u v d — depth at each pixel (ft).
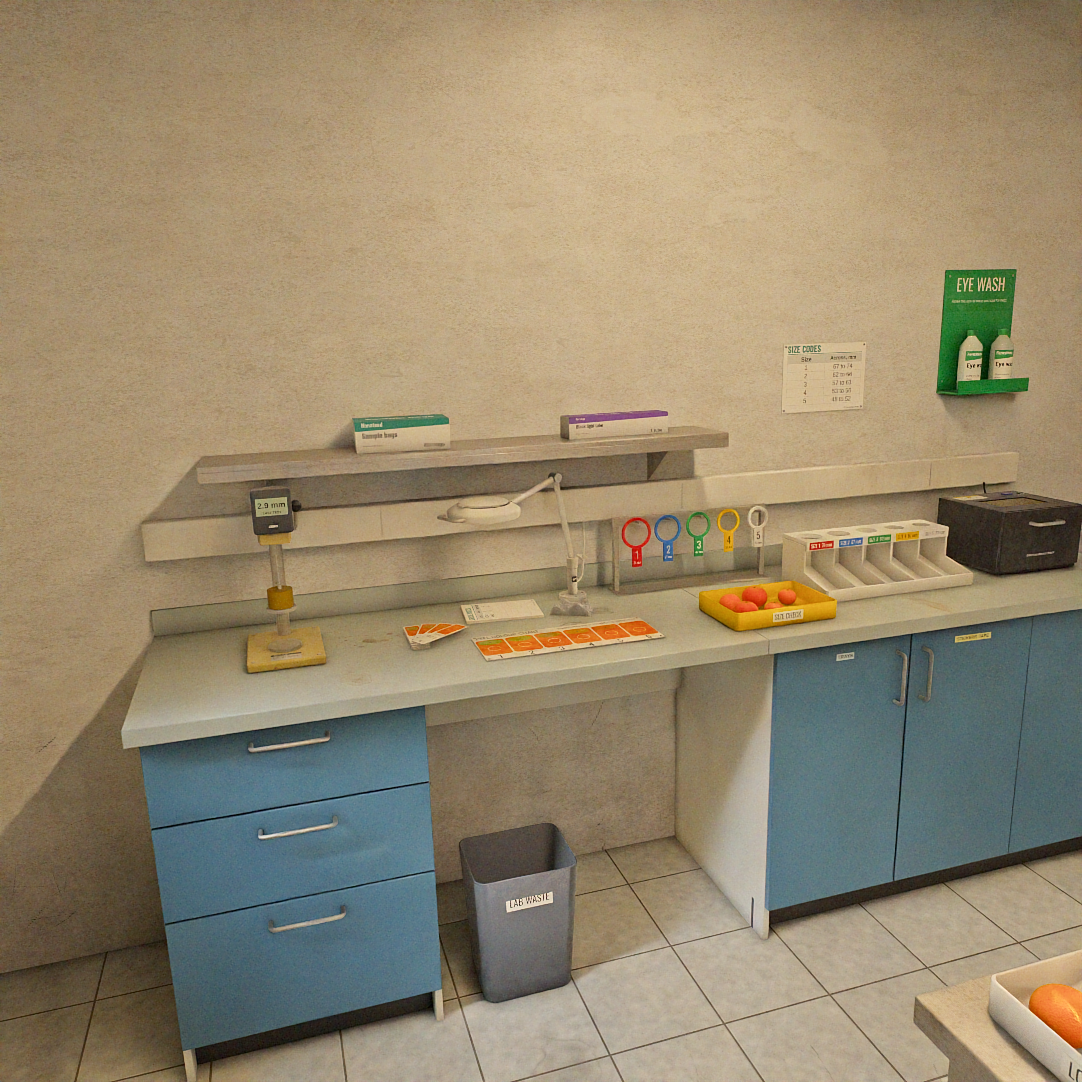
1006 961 7.753
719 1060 6.792
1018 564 8.742
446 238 7.743
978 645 8.043
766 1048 6.893
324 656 6.905
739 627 7.371
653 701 9.376
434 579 8.373
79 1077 6.801
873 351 9.261
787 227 8.675
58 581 7.406
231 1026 6.660
